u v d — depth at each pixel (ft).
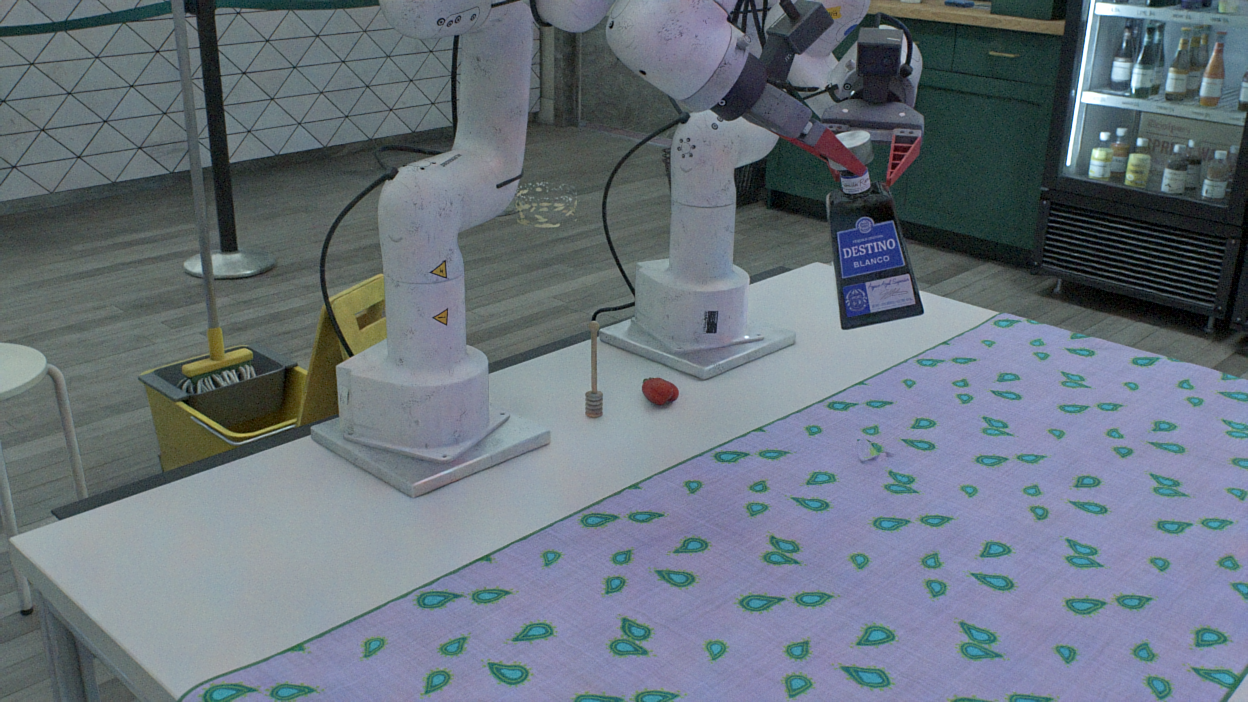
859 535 3.743
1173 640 3.261
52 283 13.948
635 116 21.466
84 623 3.335
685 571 3.537
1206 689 3.068
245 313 13.155
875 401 4.676
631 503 3.903
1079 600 3.432
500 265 14.850
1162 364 5.022
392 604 3.354
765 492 3.987
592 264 14.952
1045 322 13.340
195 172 8.857
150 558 3.556
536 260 15.057
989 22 14.279
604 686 3.039
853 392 4.751
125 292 13.709
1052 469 4.175
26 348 8.211
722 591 3.443
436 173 3.907
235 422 9.353
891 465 4.181
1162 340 12.897
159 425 9.396
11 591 8.167
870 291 3.787
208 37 13.583
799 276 6.077
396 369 4.083
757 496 3.961
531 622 3.288
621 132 22.153
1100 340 5.270
